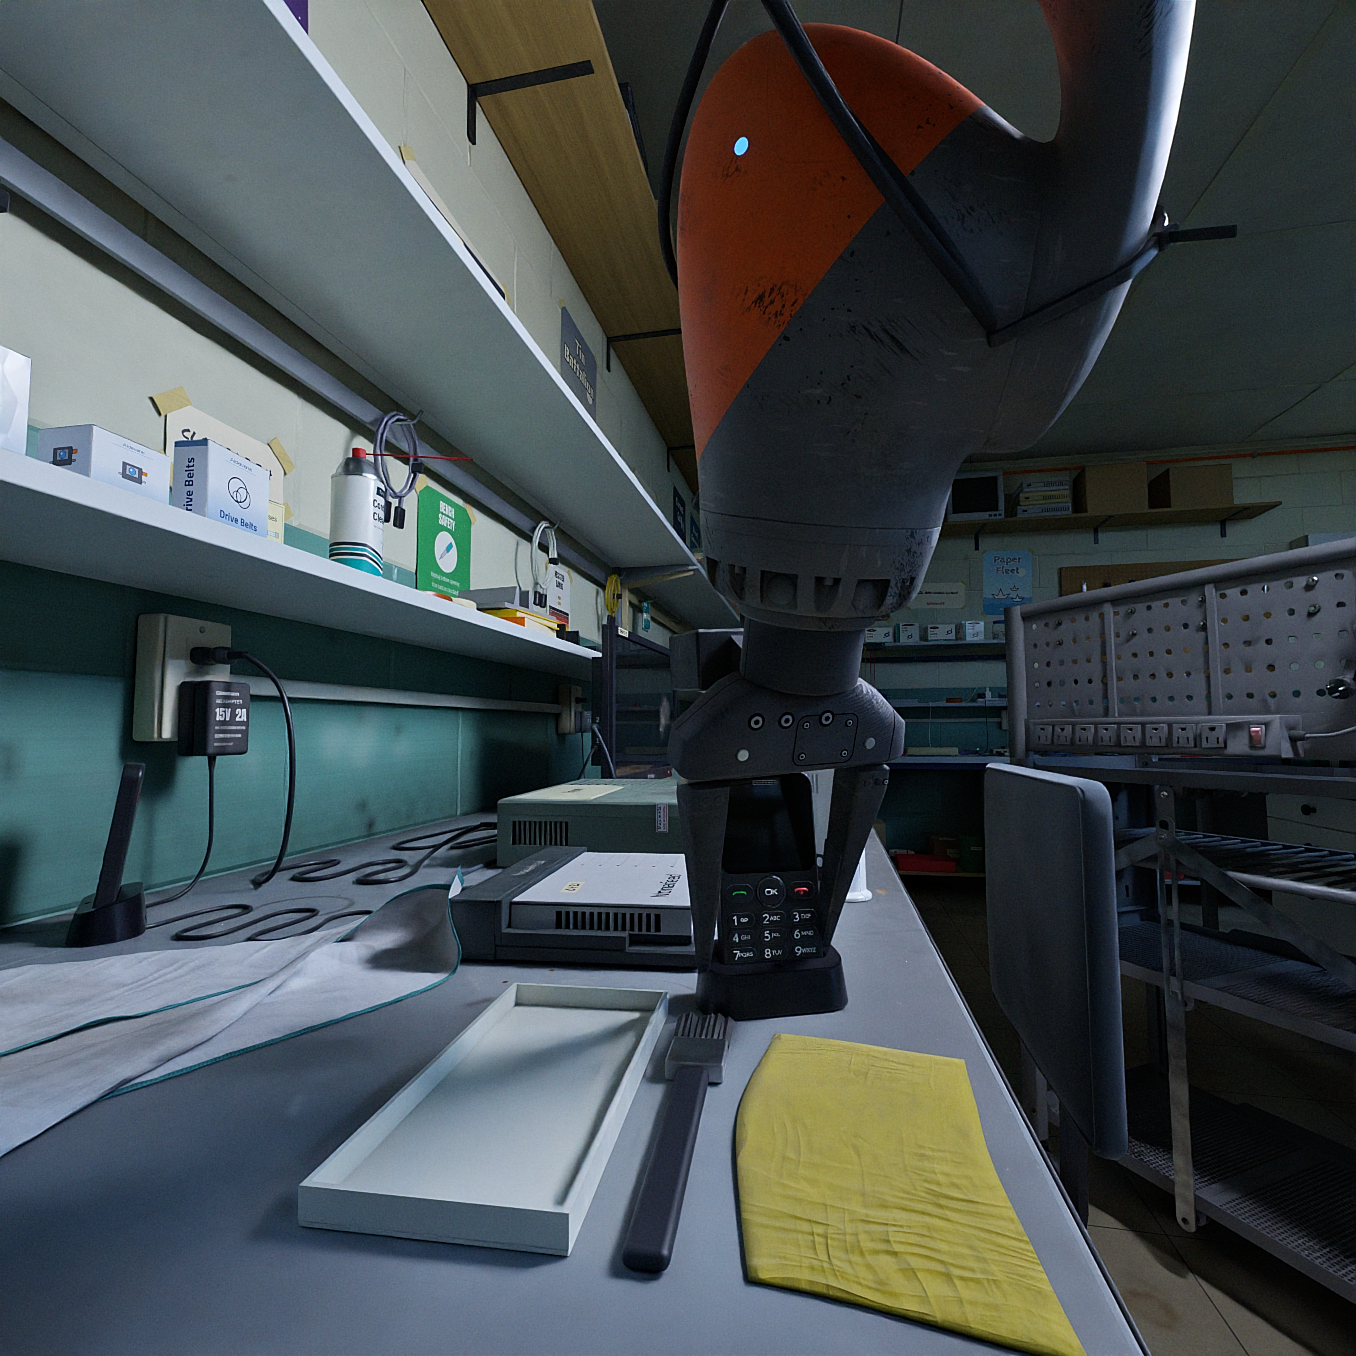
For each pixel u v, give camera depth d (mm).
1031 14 1603
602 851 729
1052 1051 695
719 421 263
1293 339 2953
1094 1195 1406
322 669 886
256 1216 214
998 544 4276
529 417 1091
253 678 757
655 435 2746
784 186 219
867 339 225
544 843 751
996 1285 183
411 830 1042
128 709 637
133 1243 203
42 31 487
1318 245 2377
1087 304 218
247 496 586
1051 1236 204
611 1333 172
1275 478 3994
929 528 272
